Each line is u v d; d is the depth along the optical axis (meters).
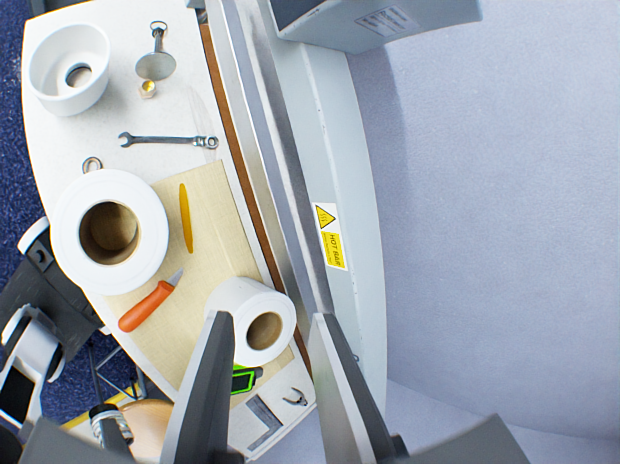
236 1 0.347
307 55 0.190
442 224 0.429
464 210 0.381
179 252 0.374
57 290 0.593
